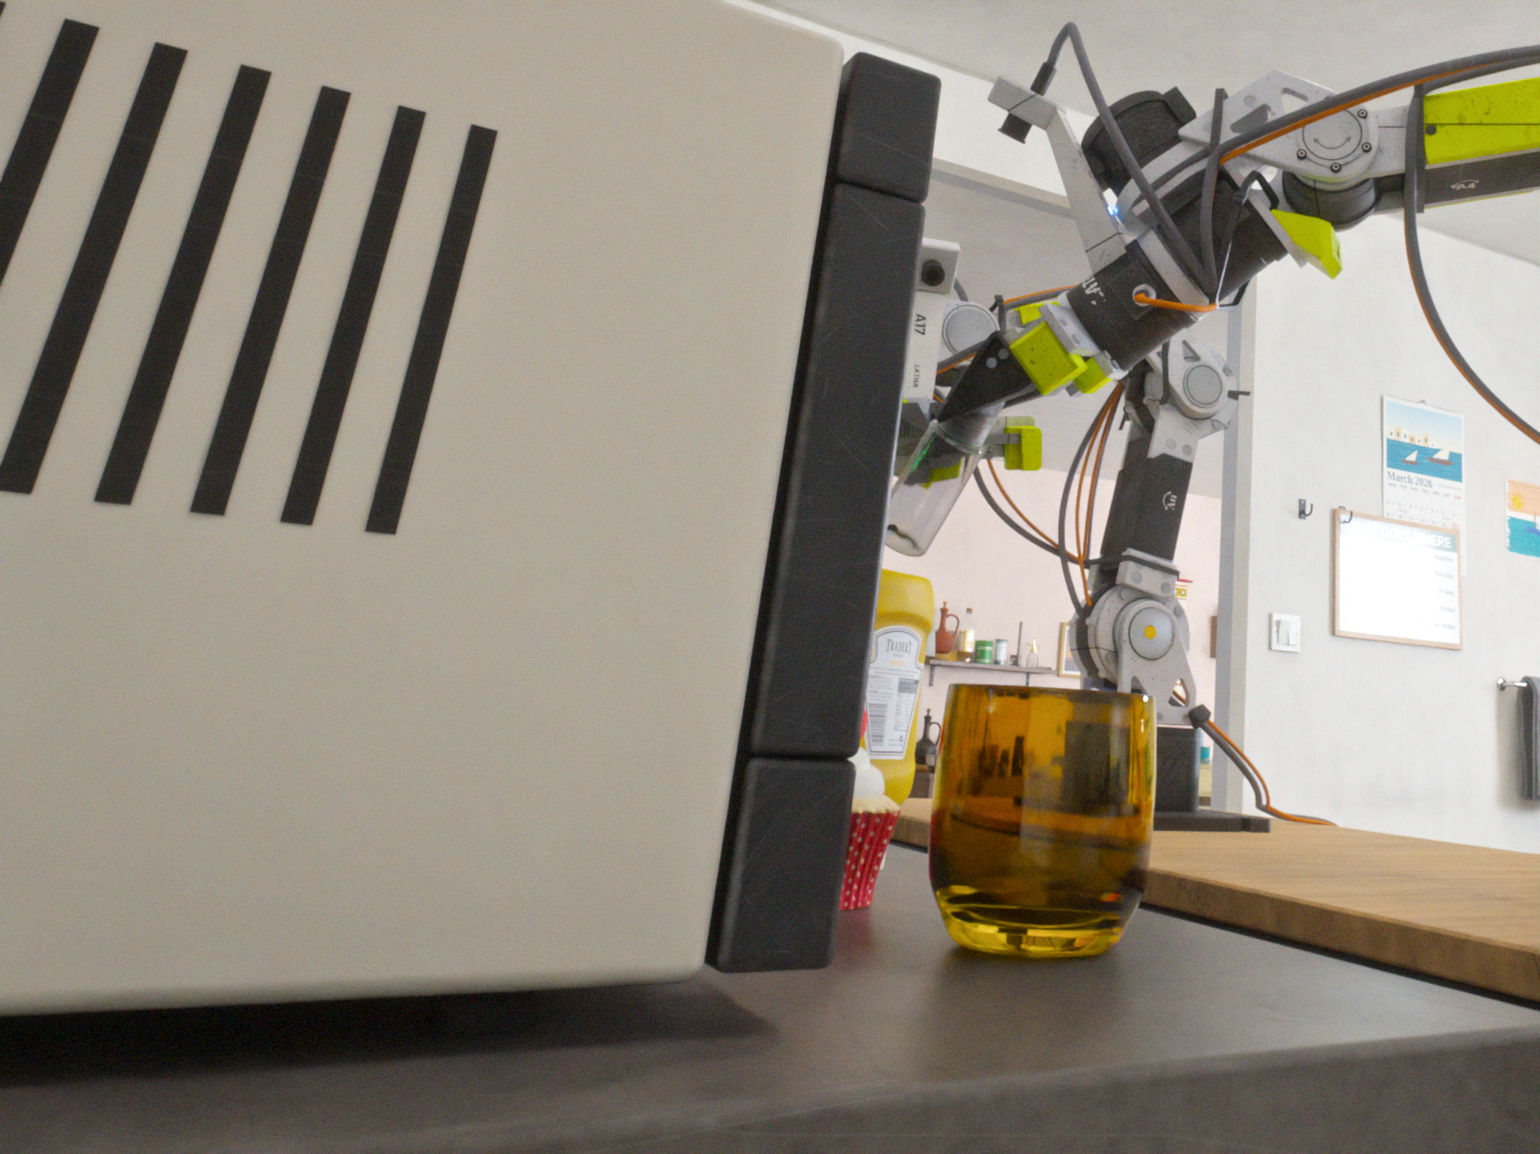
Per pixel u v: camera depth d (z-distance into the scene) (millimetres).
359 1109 237
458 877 278
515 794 288
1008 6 2731
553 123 331
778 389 345
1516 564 3586
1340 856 752
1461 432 3590
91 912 245
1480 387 669
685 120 350
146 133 282
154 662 260
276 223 291
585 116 336
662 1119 246
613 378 323
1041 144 3067
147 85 284
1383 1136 331
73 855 246
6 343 260
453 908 276
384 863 272
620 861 296
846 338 360
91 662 254
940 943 448
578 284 324
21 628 250
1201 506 8202
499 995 301
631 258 333
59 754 248
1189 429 1035
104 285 271
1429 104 681
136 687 257
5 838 241
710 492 328
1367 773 3113
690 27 358
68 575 256
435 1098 246
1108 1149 291
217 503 272
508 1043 288
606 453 317
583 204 330
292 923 261
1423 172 674
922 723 6843
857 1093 268
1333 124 675
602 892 292
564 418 314
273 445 280
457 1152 227
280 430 282
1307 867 675
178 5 292
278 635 272
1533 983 438
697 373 334
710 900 305
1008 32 2834
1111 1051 312
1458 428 3587
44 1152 207
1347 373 3421
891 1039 312
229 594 269
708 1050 292
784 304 352
